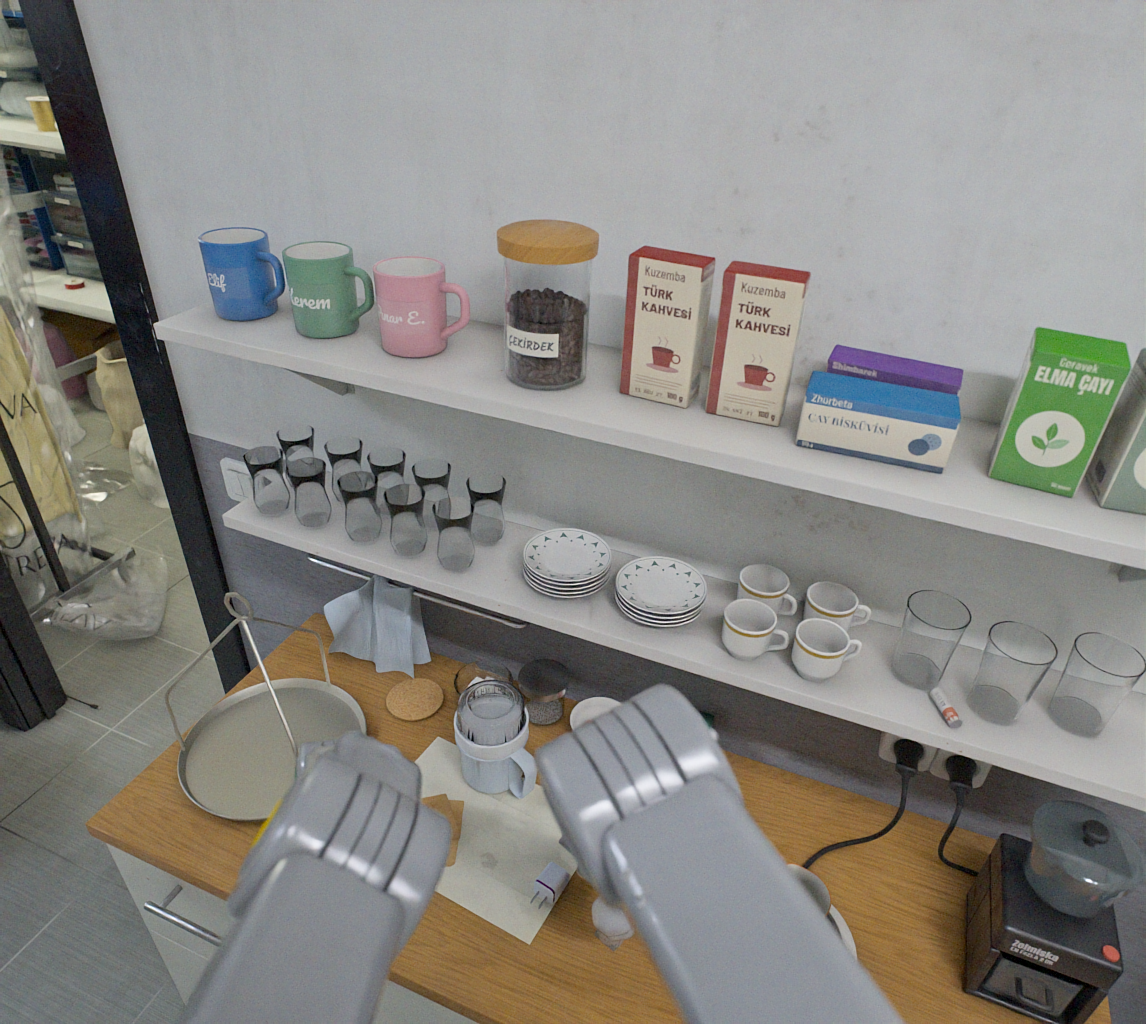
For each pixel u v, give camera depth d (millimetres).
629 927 806
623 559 1122
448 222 979
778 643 991
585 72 832
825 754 1184
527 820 1130
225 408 1299
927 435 737
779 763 1230
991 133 726
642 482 1064
